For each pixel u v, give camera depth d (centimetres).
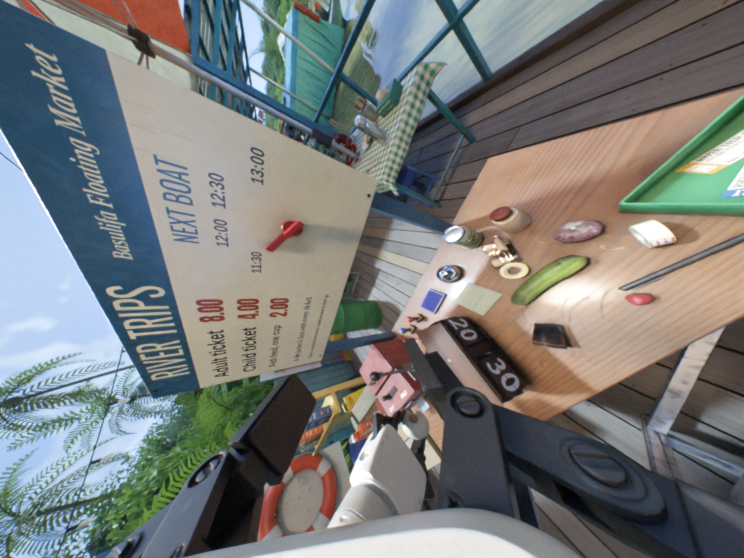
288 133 714.1
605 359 29.3
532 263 38.0
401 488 21.3
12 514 828.4
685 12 63.4
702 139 22.3
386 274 217.5
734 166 21.6
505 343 41.6
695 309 23.3
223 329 34.9
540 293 36.7
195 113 18.5
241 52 430.8
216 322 33.4
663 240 23.3
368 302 228.7
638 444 67.6
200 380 39.8
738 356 53.9
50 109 15.0
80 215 19.0
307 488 140.5
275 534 112.6
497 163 44.9
